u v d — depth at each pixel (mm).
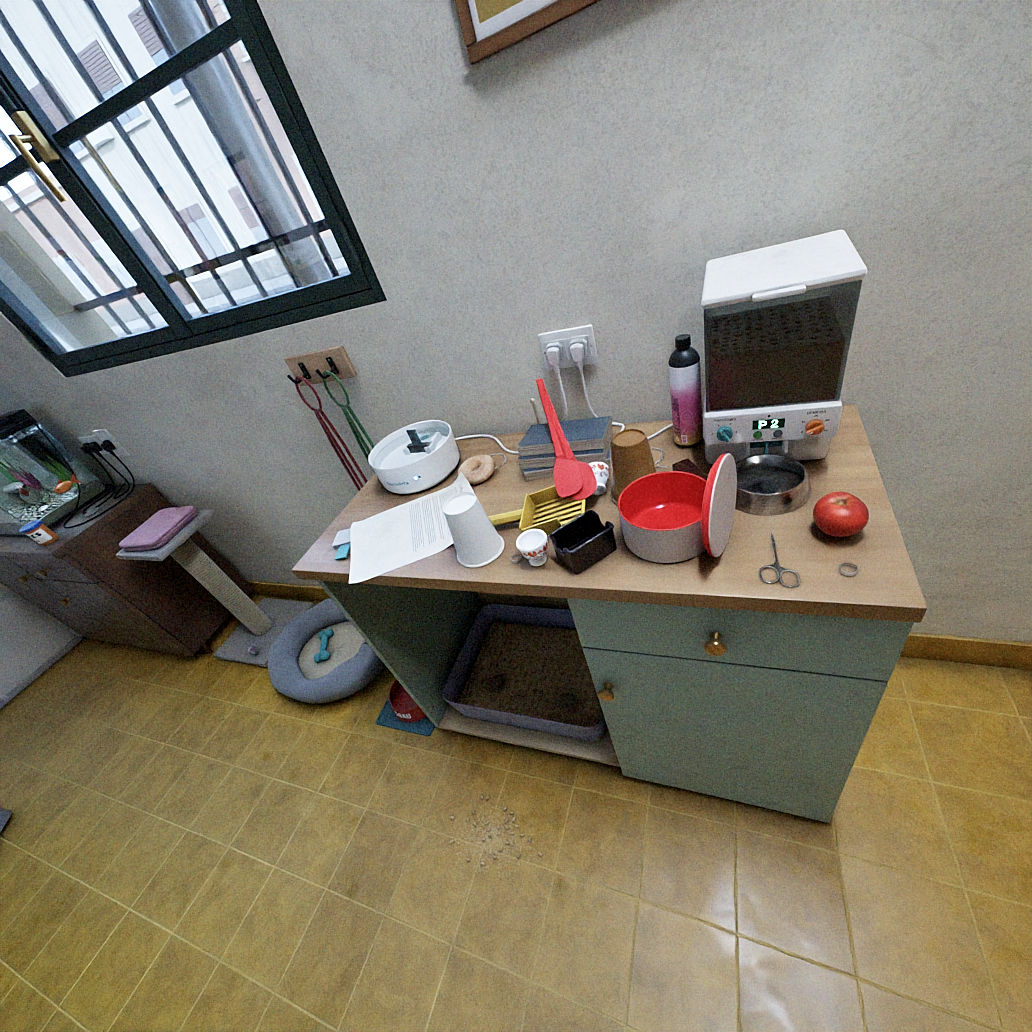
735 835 1089
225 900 1310
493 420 1178
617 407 1046
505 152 787
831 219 719
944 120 624
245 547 2080
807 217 725
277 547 1988
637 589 686
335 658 1823
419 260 957
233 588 1943
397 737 1536
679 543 672
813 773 906
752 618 662
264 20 780
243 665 2009
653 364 954
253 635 2097
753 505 723
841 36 603
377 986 1075
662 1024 910
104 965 1283
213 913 1295
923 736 1133
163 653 2233
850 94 632
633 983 960
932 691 1198
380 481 1168
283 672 1747
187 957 1235
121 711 2012
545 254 875
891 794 1068
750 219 747
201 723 1828
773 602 614
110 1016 1192
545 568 773
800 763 896
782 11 604
